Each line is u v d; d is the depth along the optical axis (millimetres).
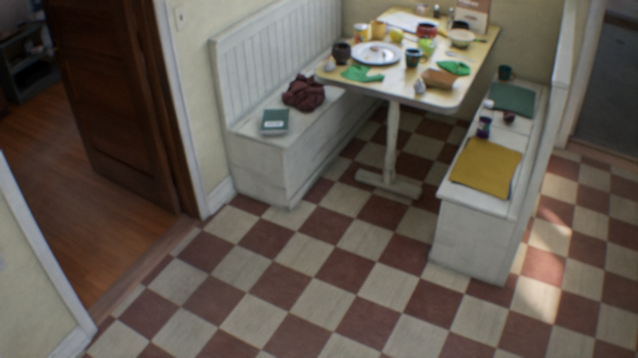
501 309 2085
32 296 1675
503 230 1984
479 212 1997
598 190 2678
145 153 2466
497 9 2711
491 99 2615
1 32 3638
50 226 2617
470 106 3218
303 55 2989
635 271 2166
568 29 1878
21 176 3016
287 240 2491
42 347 1771
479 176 2135
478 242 2096
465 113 3272
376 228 2532
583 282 2155
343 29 3371
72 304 1877
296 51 2897
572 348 1876
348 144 3122
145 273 2333
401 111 3414
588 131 3177
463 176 2138
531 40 2709
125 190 2850
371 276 2286
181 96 2159
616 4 5287
